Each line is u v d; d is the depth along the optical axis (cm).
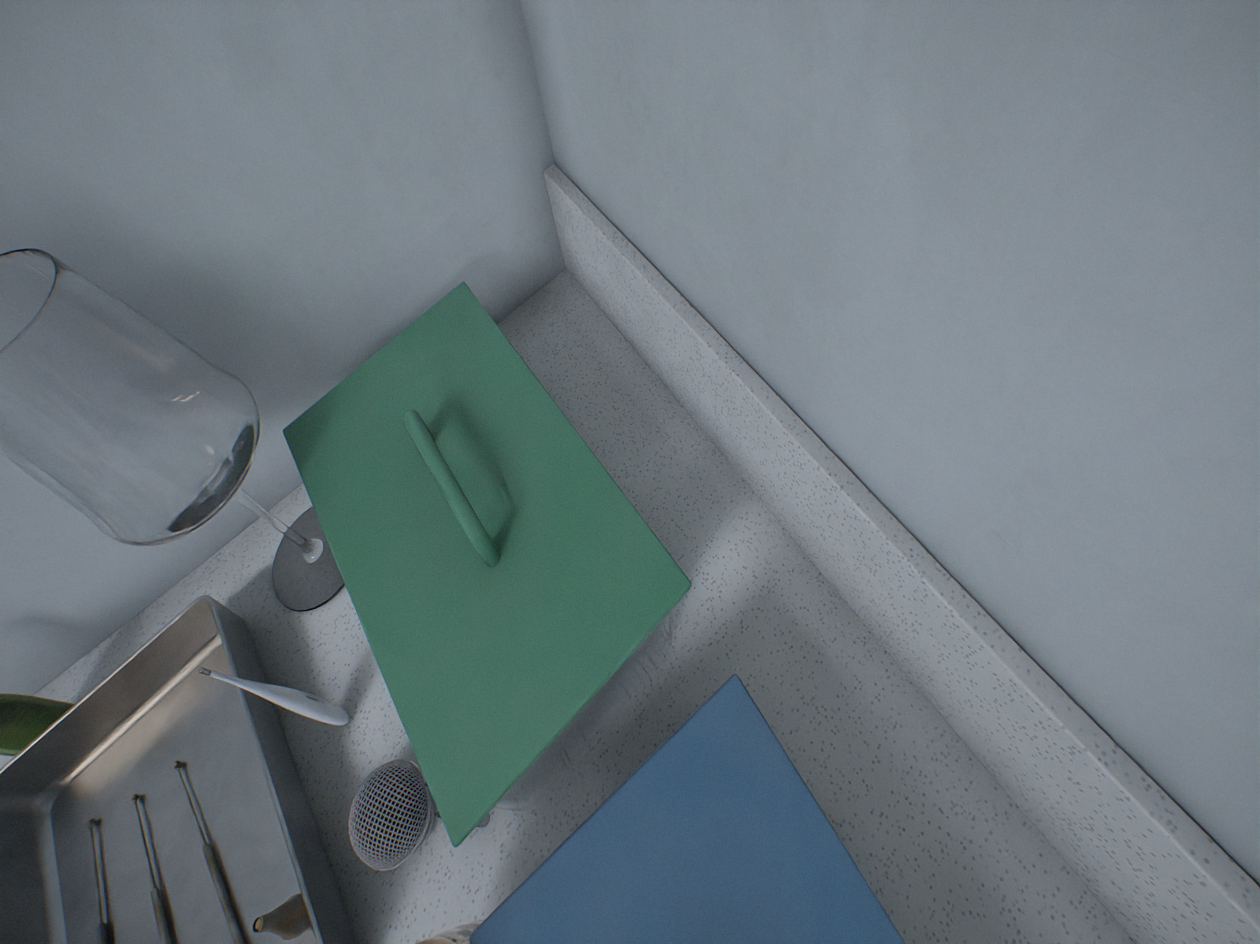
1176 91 12.5
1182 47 12.1
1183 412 15.4
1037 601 23.4
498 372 36.2
